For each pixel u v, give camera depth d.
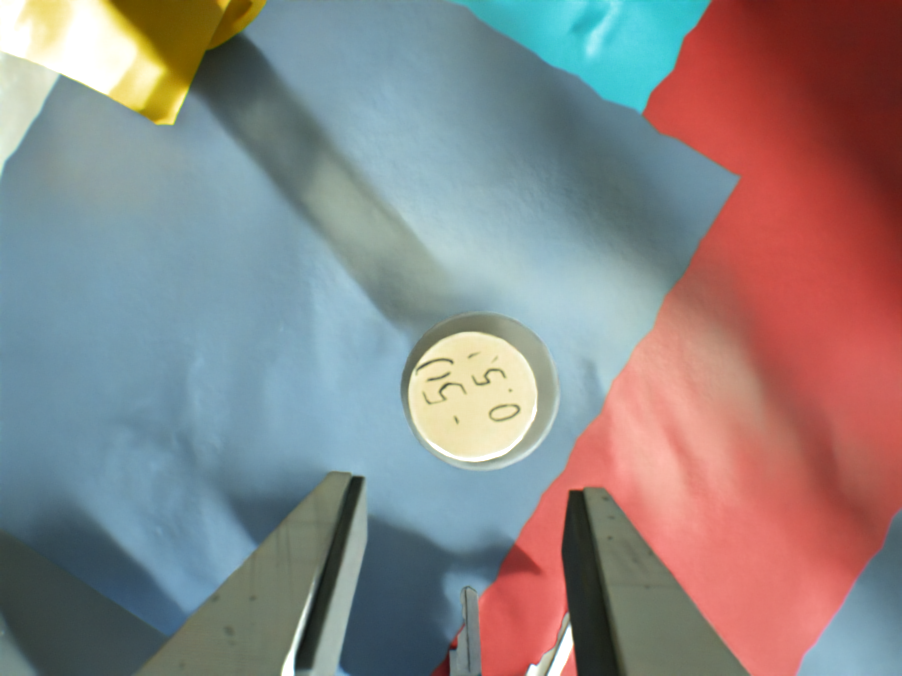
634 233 0.180
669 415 0.181
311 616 0.071
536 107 0.180
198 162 0.183
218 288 0.183
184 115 0.183
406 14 0.181
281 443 0.184
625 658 0.065
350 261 0.182
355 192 0.182
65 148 0.184
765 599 0.181
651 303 0.180
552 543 0.182
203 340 0.184
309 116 0.182
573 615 0.083
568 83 0.180
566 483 0.182
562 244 0.181
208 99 0.183
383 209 0.182
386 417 0.183
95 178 0.184
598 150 0.180
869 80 0.178
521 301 0.181
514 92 0.180
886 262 0.179
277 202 0.183
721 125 0.179
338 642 0.079
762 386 0.180
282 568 0.075
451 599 0.183
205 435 0.184
